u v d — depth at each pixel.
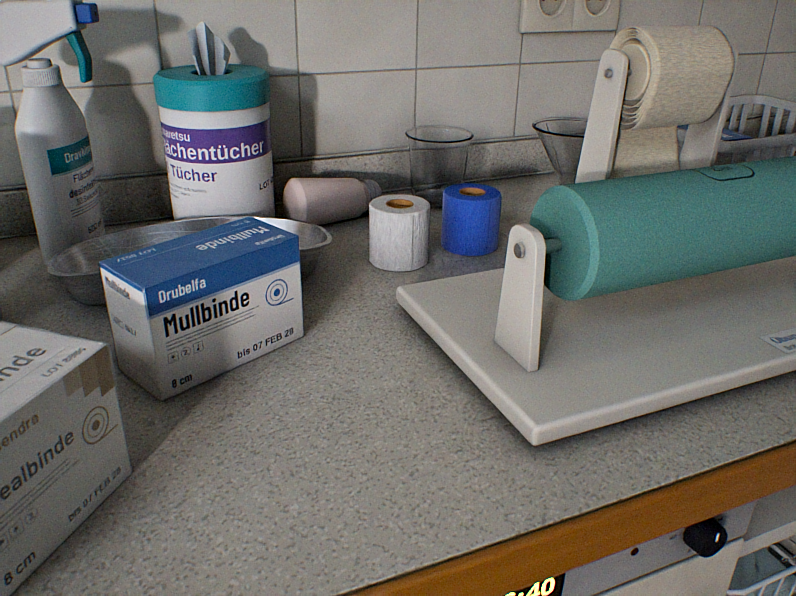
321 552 0.373
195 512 0.397
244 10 0.764
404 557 0.371
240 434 0.461
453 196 0.716
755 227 0.504
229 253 0.504
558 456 0.447
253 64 0.792
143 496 0.407
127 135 0.769
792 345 0.534
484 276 0.635
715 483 0.435
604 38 0.963
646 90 0.527
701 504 0.438
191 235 0.534
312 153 0.864
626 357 0.514
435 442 0.458
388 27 0.836
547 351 0.520
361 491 0.415
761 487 0.460
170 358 0.485
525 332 0.488
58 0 0.598
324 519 0.394
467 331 0.545
